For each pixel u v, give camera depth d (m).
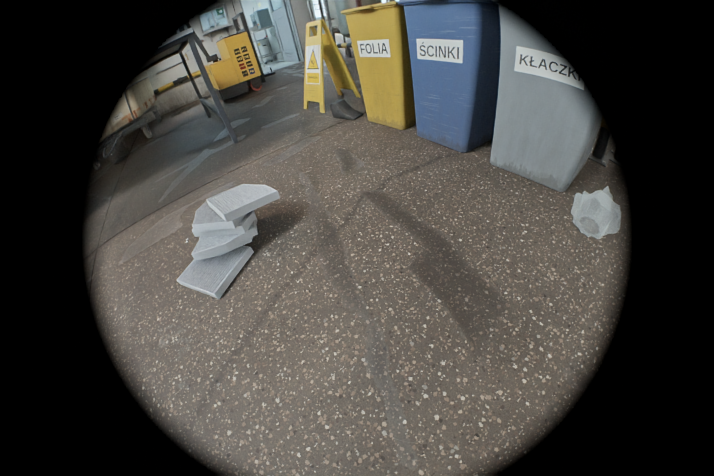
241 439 0.444
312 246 0.809
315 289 0.687
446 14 0.737
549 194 0.804
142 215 1.181
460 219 0.788
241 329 0.631
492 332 0.525
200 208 0.860
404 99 1.205
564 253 0.629
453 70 0.864
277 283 0.723
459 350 0.512
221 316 0.669
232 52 2.518
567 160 0.715
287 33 4.144
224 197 0.845
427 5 0.768
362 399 0.476
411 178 0.994
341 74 1.821
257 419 0.471
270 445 0.433
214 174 1.347
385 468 0.384
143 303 0.746
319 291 0.680
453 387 0.463
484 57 0.775
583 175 0.848
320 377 0.520
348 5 3.295
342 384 0.503
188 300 0.728
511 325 0.527
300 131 1.578
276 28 4.362
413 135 1.272
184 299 0.733
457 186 0.911
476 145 1.081
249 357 0.573
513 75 0.697
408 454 0.395
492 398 0.434
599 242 0.628
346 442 0.424
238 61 2.611
